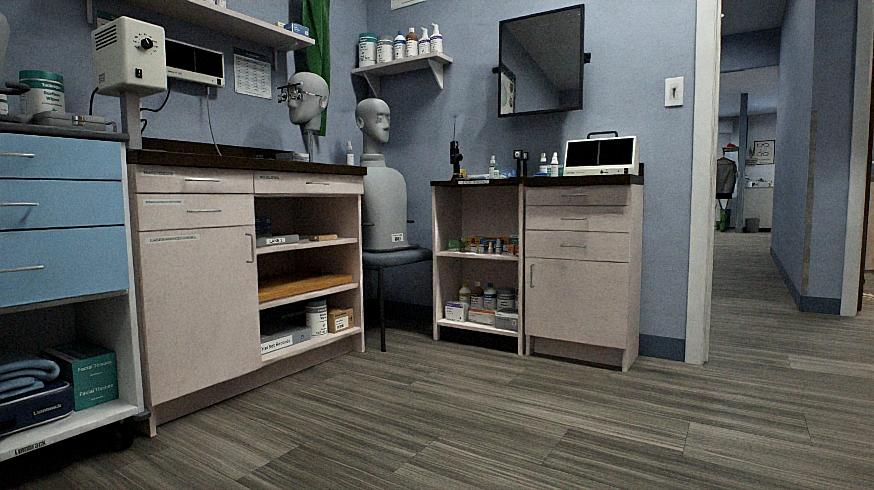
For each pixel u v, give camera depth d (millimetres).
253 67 2195
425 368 2014
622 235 1879
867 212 2779
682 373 1909
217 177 1563
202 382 1547
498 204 2452
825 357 2058
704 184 1936
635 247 1973
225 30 2034
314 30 2355
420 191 2727
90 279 1224
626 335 1903
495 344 2267
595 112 2164
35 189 1117
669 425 1471
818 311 2845
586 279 1972
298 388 1809
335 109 2652
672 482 1172
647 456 1296
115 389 1402
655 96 2022
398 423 1516
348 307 2260
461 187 2561
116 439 1327
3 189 1066
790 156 3923
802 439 1362
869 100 2662
